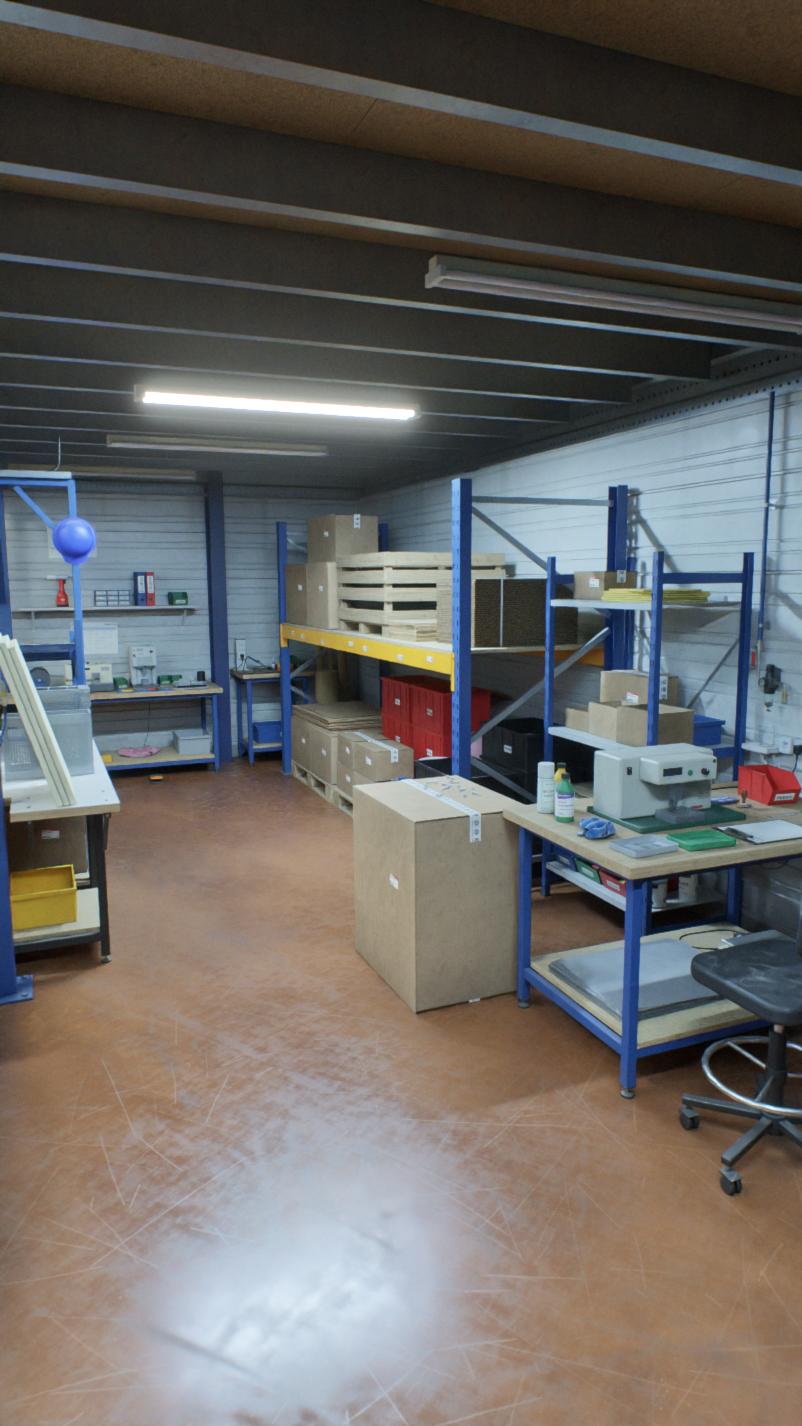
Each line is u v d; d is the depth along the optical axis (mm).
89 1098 3147
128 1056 3423
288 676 8271
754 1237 2464
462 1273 2343
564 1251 2417
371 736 6963
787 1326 2171
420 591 6067
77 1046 3499
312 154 2441
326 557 7608
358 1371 2056
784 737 4136
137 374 4765
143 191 2286
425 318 3973
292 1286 2304
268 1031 3605
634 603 4201
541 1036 3552
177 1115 3044
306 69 1744
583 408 5661
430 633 5593
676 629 4841
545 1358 2086
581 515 5600
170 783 8020
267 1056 3416
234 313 3664
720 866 3150
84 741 4564
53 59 2055
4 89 2152
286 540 8099
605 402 5084
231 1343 2133
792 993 2592
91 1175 2739
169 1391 2008
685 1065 3334
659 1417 1938
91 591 8491
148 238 2910
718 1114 3029
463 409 5490
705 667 4651
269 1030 3613
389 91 1825
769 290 3750
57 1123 3003
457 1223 2525
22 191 2749
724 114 2162
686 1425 1919
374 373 4584
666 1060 3369
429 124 2360
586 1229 2498
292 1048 3473
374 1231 2496
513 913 3868
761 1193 2639
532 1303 2245
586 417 5637
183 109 2277
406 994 3815
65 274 3414
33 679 7869
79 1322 2197
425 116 2319
